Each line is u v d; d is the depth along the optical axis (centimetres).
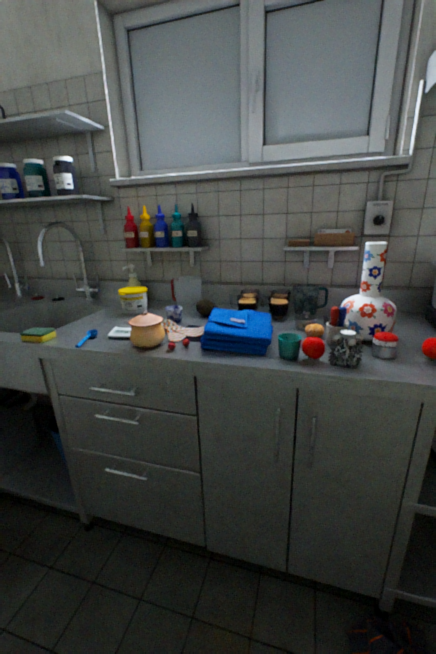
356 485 86.4
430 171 109.2
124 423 104.7
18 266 177.1
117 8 128.9
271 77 124.8
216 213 135.3
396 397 73.3
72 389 106.6
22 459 156.4
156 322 94.0
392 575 93.4
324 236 117.8
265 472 94.2
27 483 142.9
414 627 97.6
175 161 147.7
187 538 114.8
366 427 79.9
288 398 83.7
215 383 88.9
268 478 94.6
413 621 100.0
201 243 141.6
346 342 78.4
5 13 134.0
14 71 141.2
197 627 100.3
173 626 100.7
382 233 115.7
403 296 123.0
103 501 122.2
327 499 90.8
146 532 131.8
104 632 99.7
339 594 107.9
